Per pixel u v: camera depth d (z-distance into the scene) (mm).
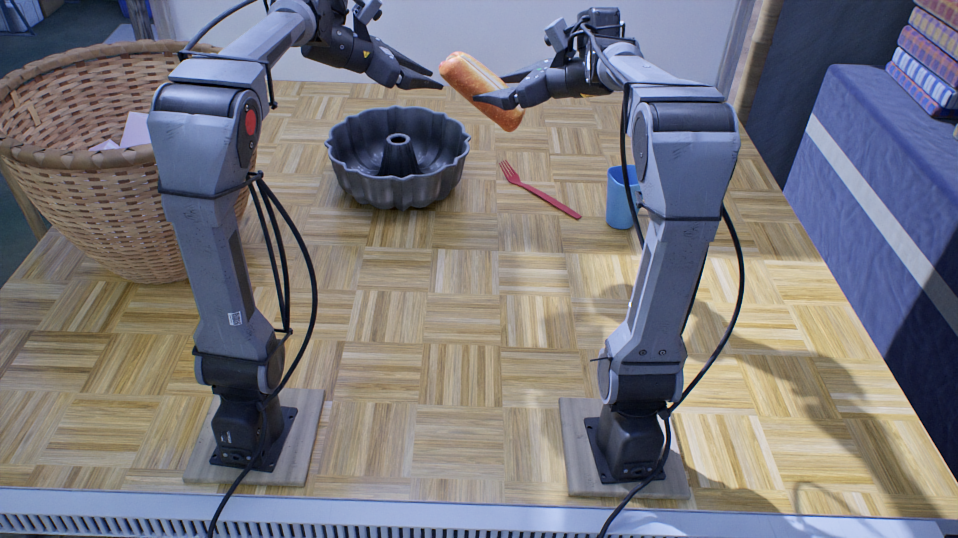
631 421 799
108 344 1002
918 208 1633
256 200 801
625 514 817
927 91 1818
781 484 851
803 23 2158
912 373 1634
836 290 1136
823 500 835
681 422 920
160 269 1055
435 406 930
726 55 1599
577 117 1581
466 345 1019
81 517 809
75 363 972
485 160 1425
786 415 933
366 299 1090
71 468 842
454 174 1268
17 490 821
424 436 892
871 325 1804
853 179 1912
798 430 915
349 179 1222
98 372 961
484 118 1566
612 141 1500
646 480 803
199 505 812
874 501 836
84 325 1030
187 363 978
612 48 844
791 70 2248
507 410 928
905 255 1675
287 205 1283
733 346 1031
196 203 639
